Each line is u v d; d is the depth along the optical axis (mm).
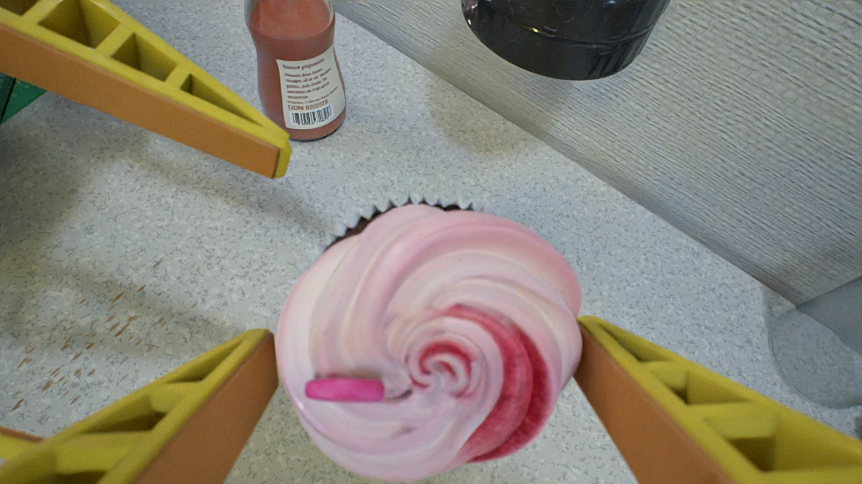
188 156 318
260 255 292
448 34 361
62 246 277
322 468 241
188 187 307
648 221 345
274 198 312
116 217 290
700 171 312
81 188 296
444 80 385
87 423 65
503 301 85
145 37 111
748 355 305
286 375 86
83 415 237
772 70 246
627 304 311
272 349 102
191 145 119
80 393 242
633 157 337
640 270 324
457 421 90
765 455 65
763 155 279
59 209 287
